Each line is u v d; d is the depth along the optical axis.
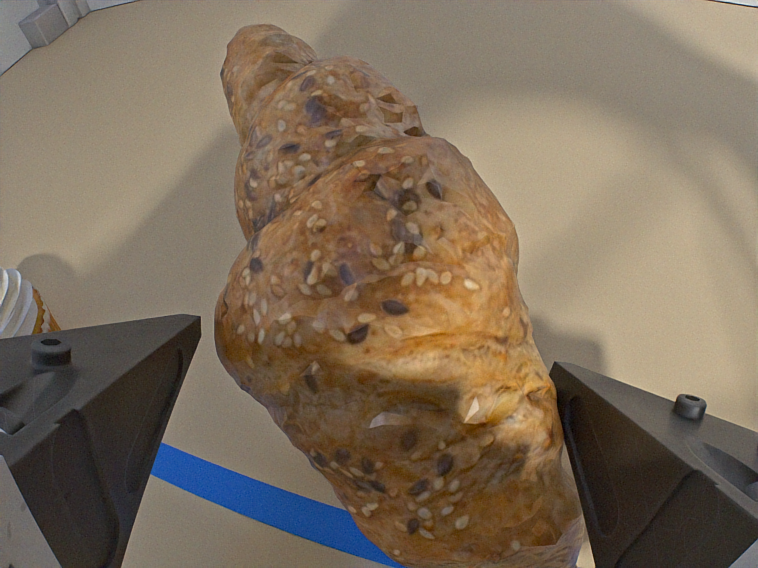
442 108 0.252
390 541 0.083
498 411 0.081
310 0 0.369
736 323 0.158
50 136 0.312
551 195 0.206
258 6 0.380
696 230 0.185
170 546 0.141
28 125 0.335
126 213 0.240
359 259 0.078
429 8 0.329
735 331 0.156
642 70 0.256
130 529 0.065
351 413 0.078
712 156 0.209
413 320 0.075
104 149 0.283
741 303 0.162
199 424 0.166
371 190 0.083
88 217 0.244
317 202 0.083
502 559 0.080
